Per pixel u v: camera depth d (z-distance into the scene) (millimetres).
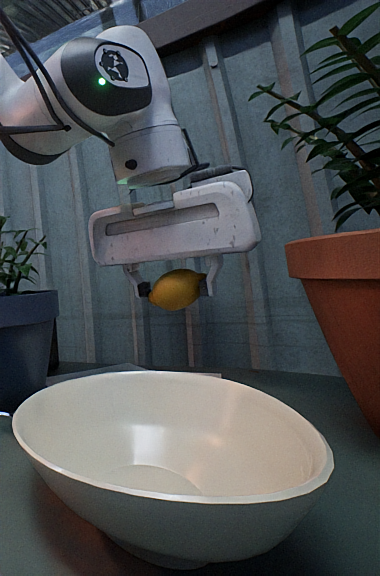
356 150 201
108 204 561
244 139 428
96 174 577
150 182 372
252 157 422
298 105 215
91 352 552
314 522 144
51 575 124
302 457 119
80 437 201
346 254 176
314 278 198
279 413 143
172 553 102
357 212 353
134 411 214
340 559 129
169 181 371
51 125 298
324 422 226
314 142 243
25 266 363
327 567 126
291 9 393
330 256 185
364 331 181
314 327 370
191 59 476
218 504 88
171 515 93
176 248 330
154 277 506
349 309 185
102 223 403
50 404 208
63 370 461
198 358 444
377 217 344
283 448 132
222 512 89
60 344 603
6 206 692
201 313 451
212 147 456
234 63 438
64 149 365
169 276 351
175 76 492
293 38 389
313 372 368
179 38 462
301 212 384
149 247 356
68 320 597
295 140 388
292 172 392
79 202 583
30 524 154
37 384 332
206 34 448
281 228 397
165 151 312
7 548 139
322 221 363
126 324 529
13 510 166
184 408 197
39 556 134
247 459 148
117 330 538
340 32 172
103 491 101
